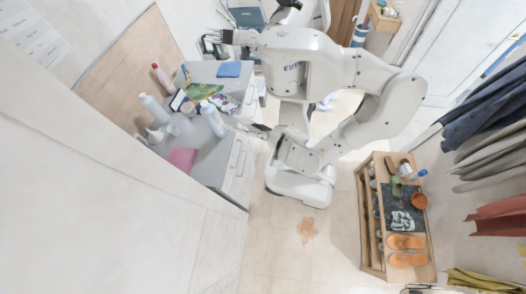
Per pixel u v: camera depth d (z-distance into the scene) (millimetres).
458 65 1509
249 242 1486
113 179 301
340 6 2131
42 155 187
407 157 1293
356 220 1521
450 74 1616
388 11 1470
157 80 1023
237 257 1255
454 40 1316
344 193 1641
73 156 229
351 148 452
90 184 258
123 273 319
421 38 1372
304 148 485
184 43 1256
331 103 2160
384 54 1852
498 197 643
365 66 325
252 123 653
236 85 1115
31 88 168
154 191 413
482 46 1291
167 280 465
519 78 499
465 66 1499
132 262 344
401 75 315
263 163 1830
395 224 1051
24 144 167
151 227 405
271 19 430
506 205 527
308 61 341
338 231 1489
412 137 1880
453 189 788
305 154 485
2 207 149
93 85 651
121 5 719
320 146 481
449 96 1865
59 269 202
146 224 389
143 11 838
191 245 601
